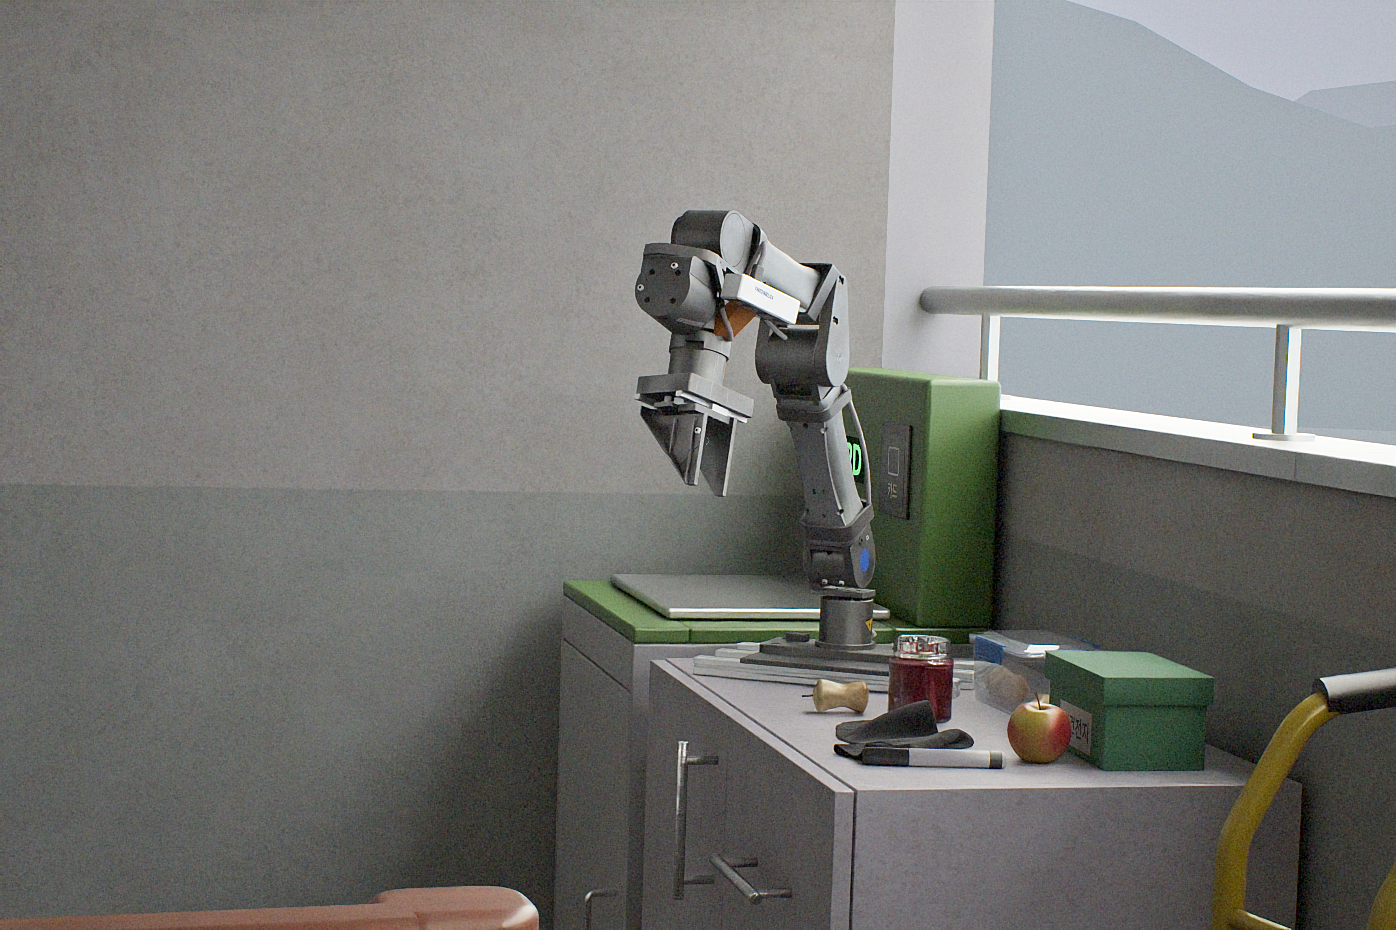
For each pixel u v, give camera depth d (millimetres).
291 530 3490
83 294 3404
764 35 3591
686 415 2472
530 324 3545
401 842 3556
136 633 3452
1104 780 2311
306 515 3493
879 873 2239
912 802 2241
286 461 3482
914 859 2245
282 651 3499
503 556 3560
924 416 3115
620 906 3095
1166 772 2362
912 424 3159
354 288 3486
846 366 2740
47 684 3430
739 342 3615
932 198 3665
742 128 3594
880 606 3207
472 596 3554
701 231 2508
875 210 3647
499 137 3516
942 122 3661
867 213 3645
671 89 3567
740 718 2597
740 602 3200
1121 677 2350
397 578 3528
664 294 2435
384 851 3552
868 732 2474
